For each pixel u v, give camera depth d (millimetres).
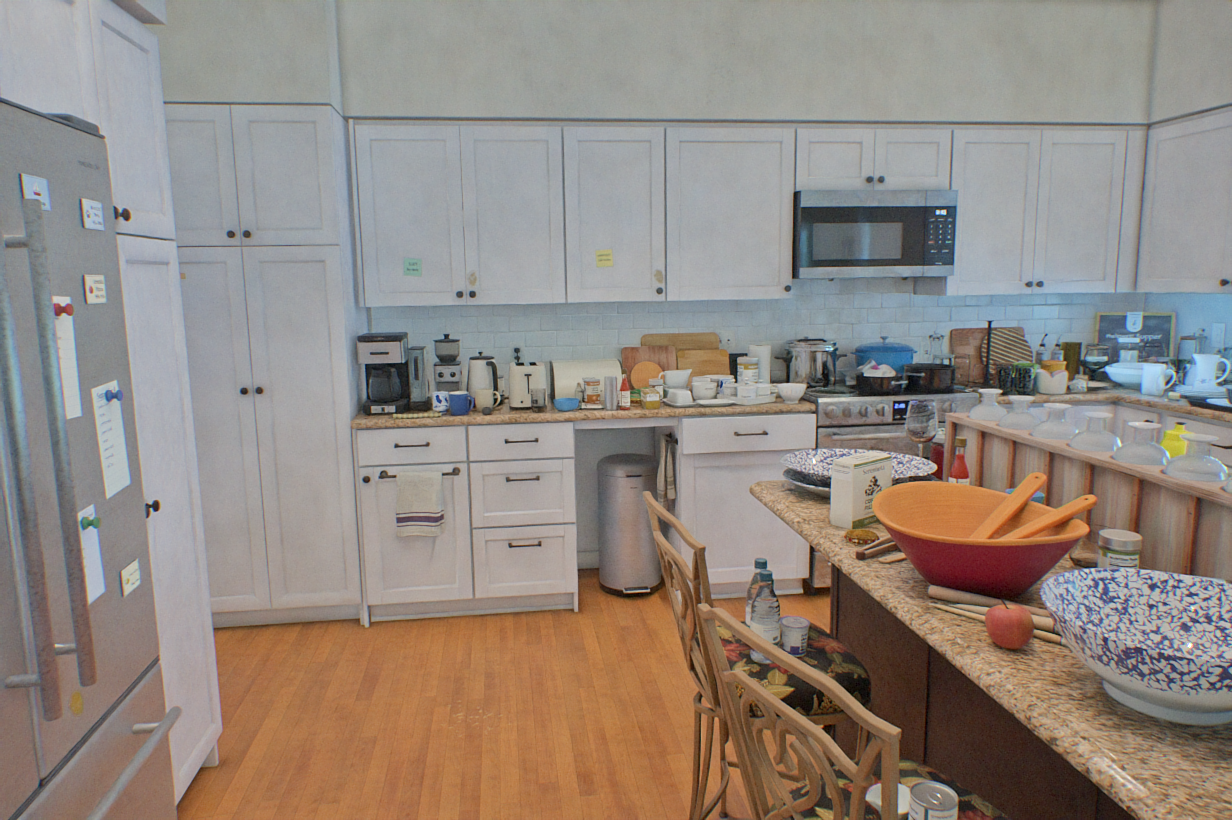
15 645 1204
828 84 3779
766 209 3856
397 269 3683
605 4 3603
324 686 3085
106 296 1521
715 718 2816
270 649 3406
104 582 1475
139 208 2134
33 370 1276
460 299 3731
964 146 3928
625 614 3704
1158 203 3988
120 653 1526
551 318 4111
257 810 2362
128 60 2101
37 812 1244
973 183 3966
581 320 4132
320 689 3062
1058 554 1374
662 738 2699
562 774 2510
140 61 2172
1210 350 4101
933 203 3870
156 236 2218
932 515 1638
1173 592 1205
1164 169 3945
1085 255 4096
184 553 2349
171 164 3248
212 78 3215
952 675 1740
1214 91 3625
